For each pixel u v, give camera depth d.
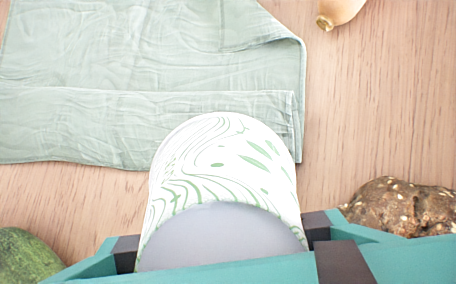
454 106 0.292
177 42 0.356
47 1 0.402
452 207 0.247
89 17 0.385
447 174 0.280
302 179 0.301
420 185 0.271
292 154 0.298
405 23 0.316
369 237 0.121
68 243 0.328
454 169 0.280
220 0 0.347
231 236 0.126
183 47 0.354
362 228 0.129
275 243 0.127
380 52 0.315
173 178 0.150
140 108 0.328
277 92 0.304
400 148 0.292
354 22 0.326
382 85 0.307
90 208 0.333
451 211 0.245
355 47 0.320
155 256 0.127
